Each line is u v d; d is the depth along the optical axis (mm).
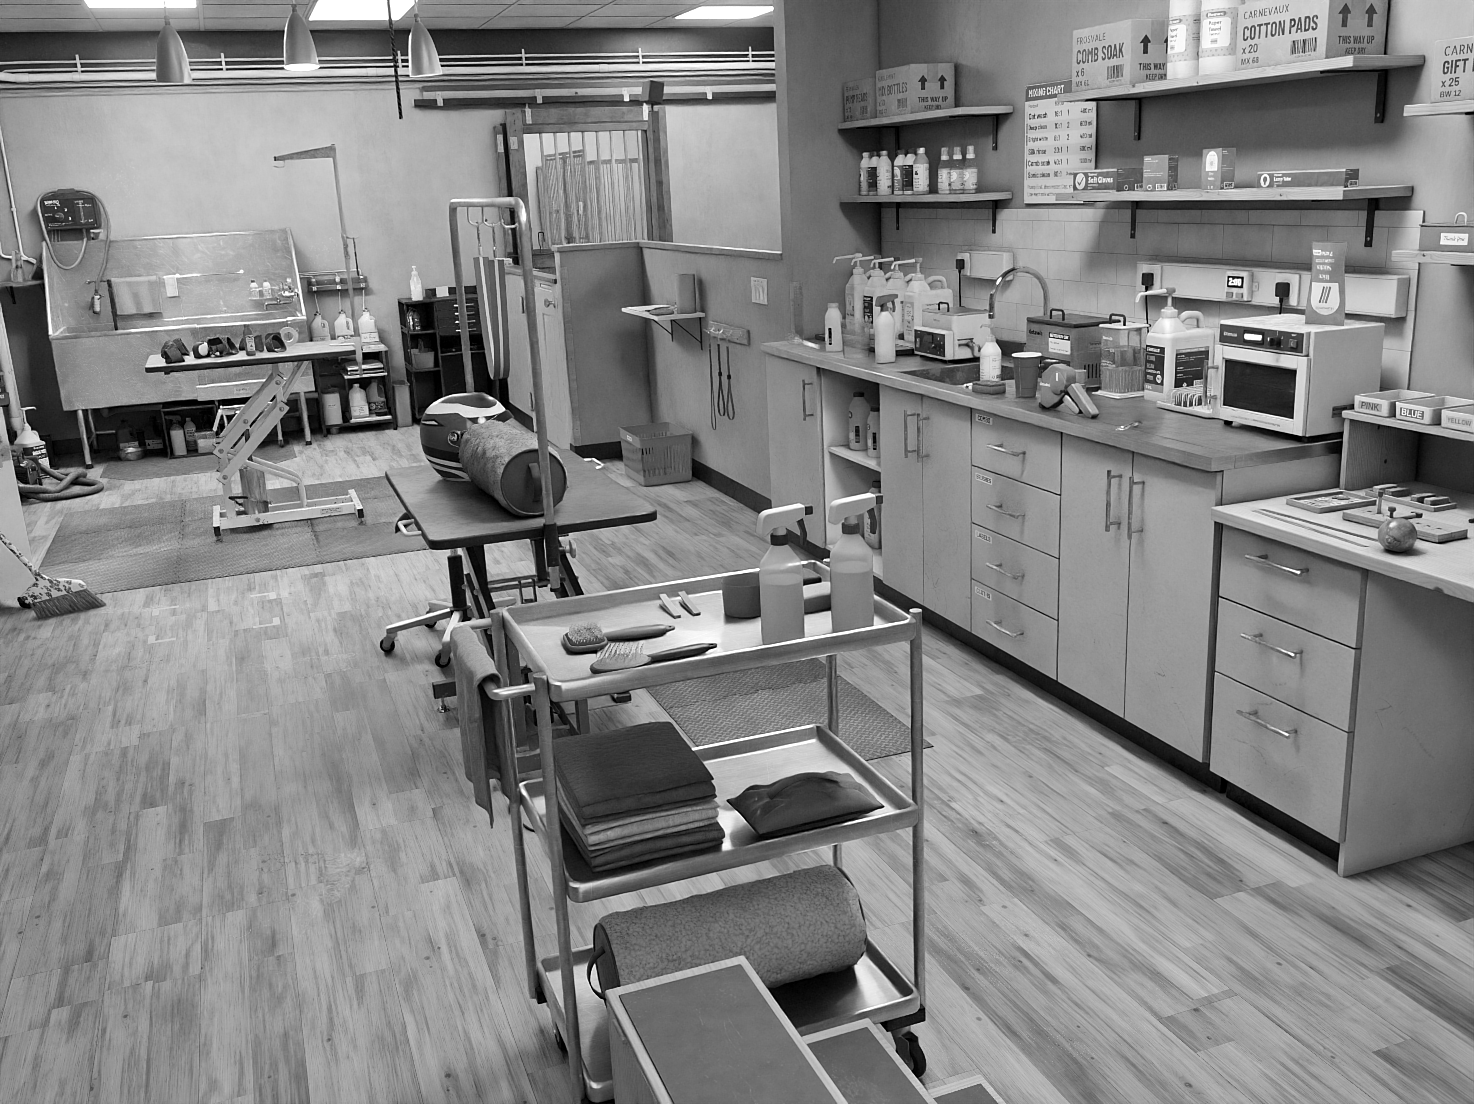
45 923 3086
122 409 8980
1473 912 2857
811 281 5808
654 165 7527
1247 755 3235
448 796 3639
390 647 4797
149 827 3540
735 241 10420
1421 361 3287
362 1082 2479
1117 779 3551
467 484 3919
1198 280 3927
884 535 4935
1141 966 2721
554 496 3482
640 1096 1752
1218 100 3817
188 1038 2634
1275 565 2994
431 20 8844
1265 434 3396
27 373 8877
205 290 9097
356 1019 2670
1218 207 3877
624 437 7456
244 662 4779
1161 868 3094
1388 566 2707
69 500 7603
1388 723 2953
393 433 9259
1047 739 3819
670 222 10115
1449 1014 2525
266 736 4107
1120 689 3673
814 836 2220
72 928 3059
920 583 4715
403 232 9518
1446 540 2813
